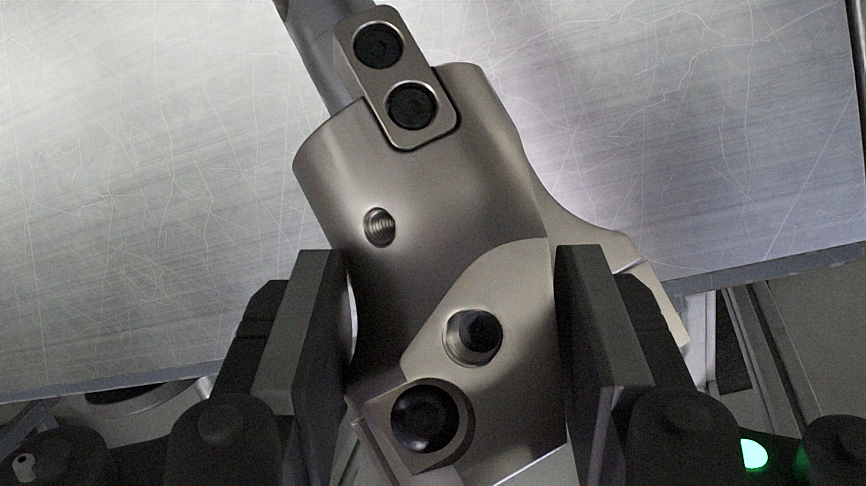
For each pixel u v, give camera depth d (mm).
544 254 100
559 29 228
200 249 301
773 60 217
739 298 689
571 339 99
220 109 268
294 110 262
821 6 206
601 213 255
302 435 83
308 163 112
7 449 1463
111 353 345
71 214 309
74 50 269
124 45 264
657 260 259
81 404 1773
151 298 321
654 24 221
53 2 261
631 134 239
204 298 314
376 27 109
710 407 73
